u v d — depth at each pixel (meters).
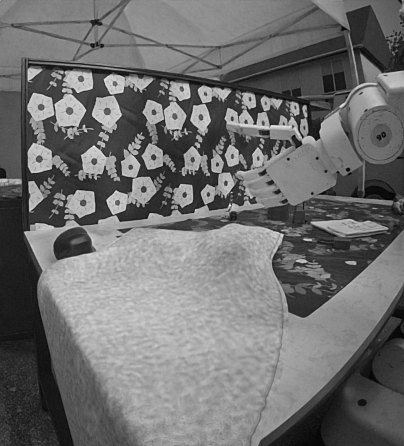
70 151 0.952
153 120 1.050
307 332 0.257
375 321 0.217
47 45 3.351
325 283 0.367
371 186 2.383
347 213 0.818
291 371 0.201
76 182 0.959
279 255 0.539
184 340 0.295
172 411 0.185
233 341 0.276
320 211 0.916
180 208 1.089
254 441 0.129
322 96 3.149
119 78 1.008
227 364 0.237
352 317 0.250
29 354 1.245
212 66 2.975
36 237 0.816
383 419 0.199
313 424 0.527
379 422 0.200
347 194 2.707
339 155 0.272
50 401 0.710
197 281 0.441
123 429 0.178
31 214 0.913
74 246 0.574
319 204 1.056
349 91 2.663
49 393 0.747
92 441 0.232
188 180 1.100
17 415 0.831
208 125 1.134
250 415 0.159
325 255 0.485
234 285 0.394
